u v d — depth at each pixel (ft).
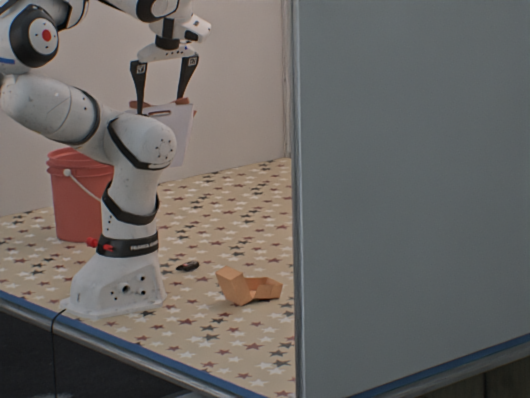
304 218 8.195
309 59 8.031
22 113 9.568
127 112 11.226
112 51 13.229
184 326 9.907
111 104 13.314
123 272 10.208
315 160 8.178
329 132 8.212
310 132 8.121
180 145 11.281
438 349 9.083
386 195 8.578
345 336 8.548
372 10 8.272
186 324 9.945
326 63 8.115
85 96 9.861
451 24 8.697
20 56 9.381
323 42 8.076
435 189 8.836
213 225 12.340
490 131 9.068
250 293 10.302
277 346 9.493
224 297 10.485
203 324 9.937
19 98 9.530
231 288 10.266
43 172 12.970
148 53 10.923
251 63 14.274
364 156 8.414
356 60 8.255
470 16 8.790
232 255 11.484
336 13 8.103
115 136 10.036
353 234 8.458
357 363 8.647
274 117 14.570
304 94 8.049
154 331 9.825
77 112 9.752
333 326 8.473
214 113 14.083
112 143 10.076
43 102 9.584
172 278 10.946
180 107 11.276
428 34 8.587
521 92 9.195
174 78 13.716
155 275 10.316
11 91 9.557
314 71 8.068
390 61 8.426
